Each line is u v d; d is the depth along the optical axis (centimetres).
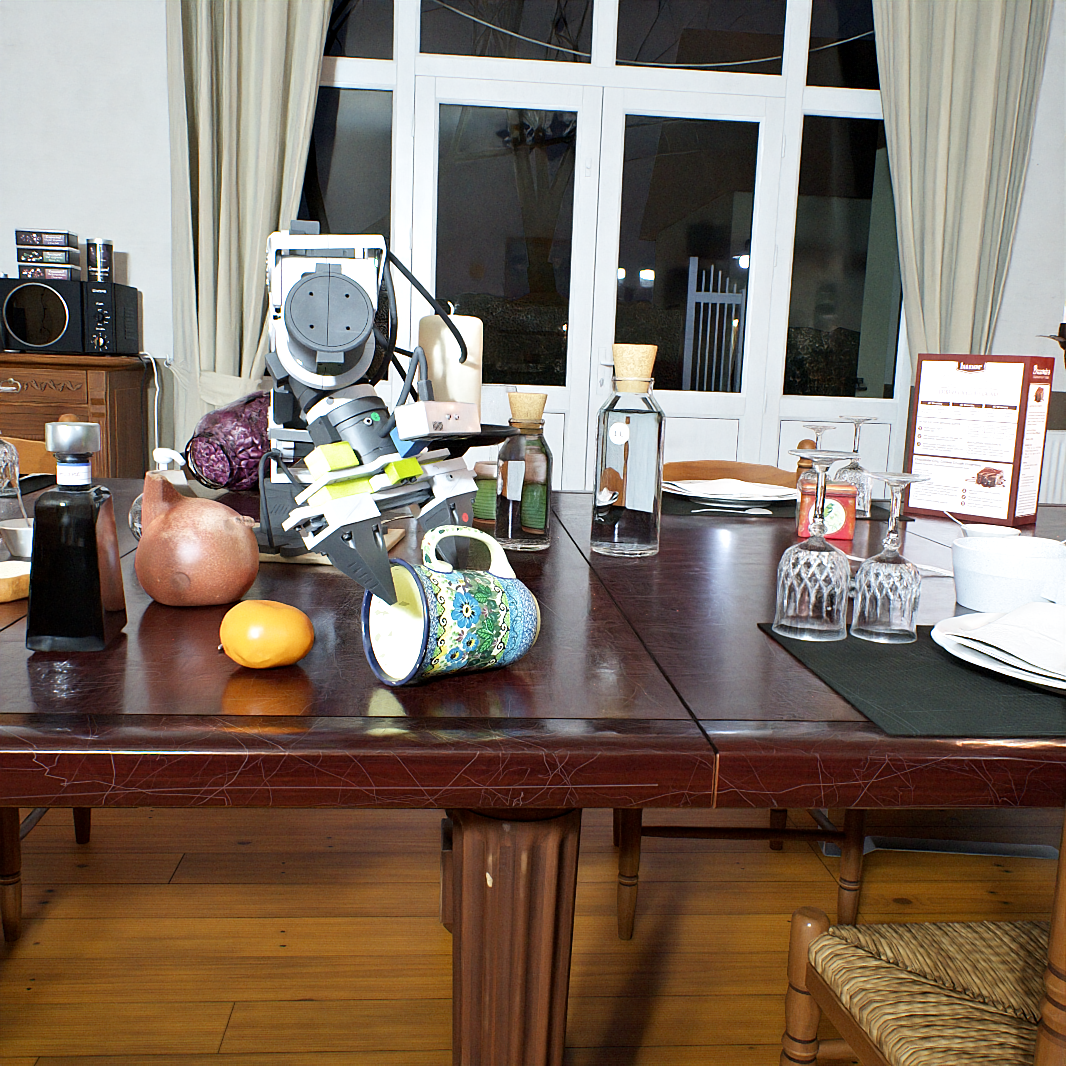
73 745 64.3
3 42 410.4
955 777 68.9
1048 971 68.4
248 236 425.8
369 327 73.7
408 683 78.9
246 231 425.3
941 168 424.7
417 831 224.9
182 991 165.8
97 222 423.8
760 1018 164.6
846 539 154.8
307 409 82.2
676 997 169.2
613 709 74.7
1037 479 179.5
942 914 198.6
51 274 394.7
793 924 106.0
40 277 394.5
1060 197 452.9
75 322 390.0
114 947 177.3
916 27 432.3
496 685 79.2
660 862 215.1
